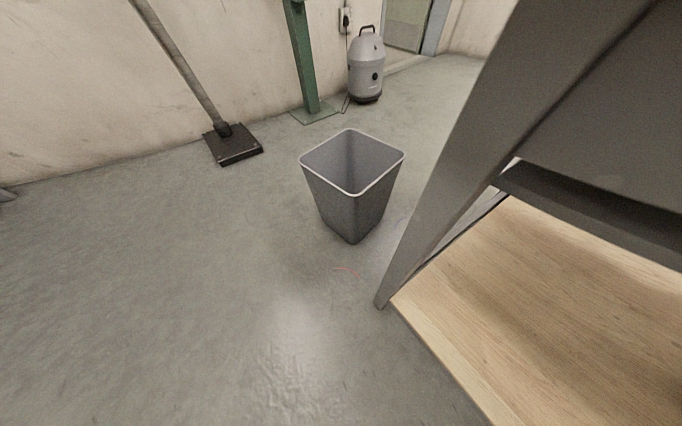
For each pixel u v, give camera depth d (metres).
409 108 1.747
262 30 1.377
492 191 1.105
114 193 1.203
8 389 0.695
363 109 1.776
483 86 0.121
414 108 1.742
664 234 0.136
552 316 0.518
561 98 0.109
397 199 1.097
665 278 0.574
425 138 1.454
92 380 0.684
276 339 0.709
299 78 1.562
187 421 0.608
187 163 1.368
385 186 0.713
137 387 0.662
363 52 1.508
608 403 0.434
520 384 0.444
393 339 0.696
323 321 0.737
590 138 0.108
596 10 0.086
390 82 2.114
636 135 0.099
